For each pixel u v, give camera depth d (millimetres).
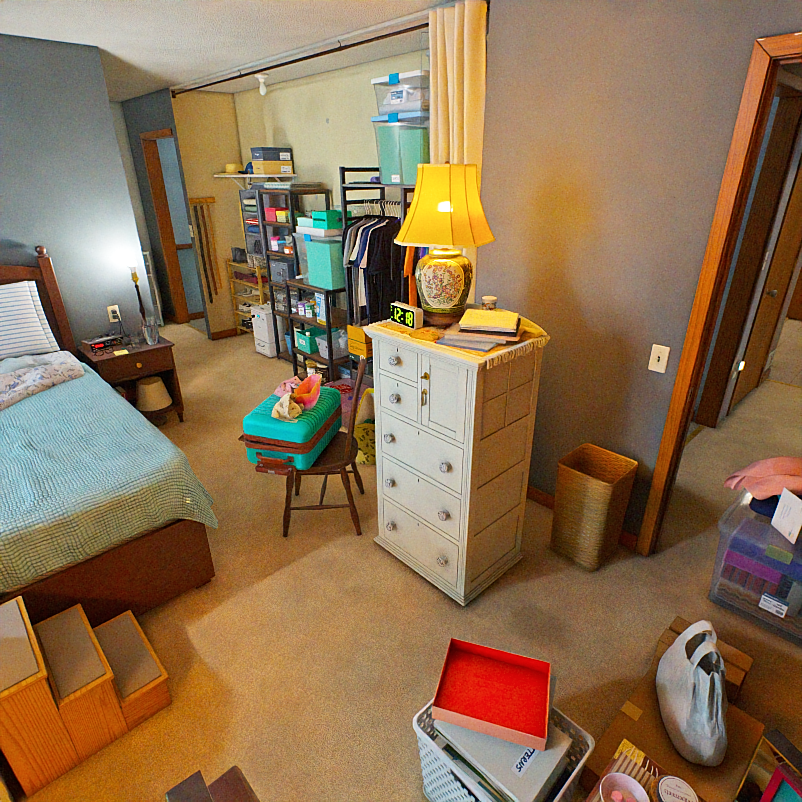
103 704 1614
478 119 2446
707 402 3641
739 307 3326
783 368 4745
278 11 2488
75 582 1876
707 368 3593
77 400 2618
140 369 3490
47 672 1469
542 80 2166
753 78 1653
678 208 1932
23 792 1547
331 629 2087
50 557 1791
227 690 1845
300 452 2342
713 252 1879
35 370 2778
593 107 2048
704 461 3255
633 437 2337
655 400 2212
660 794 1068
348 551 2514
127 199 3489
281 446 2361
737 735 1578
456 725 1397
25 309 3116
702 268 1920
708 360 3573
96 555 1937
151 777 1582
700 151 1828
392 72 3541
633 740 1567
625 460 2355
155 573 2092
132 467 2015
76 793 1543
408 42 3115
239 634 2068
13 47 2880
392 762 1616
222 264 5509
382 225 3524
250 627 2100
